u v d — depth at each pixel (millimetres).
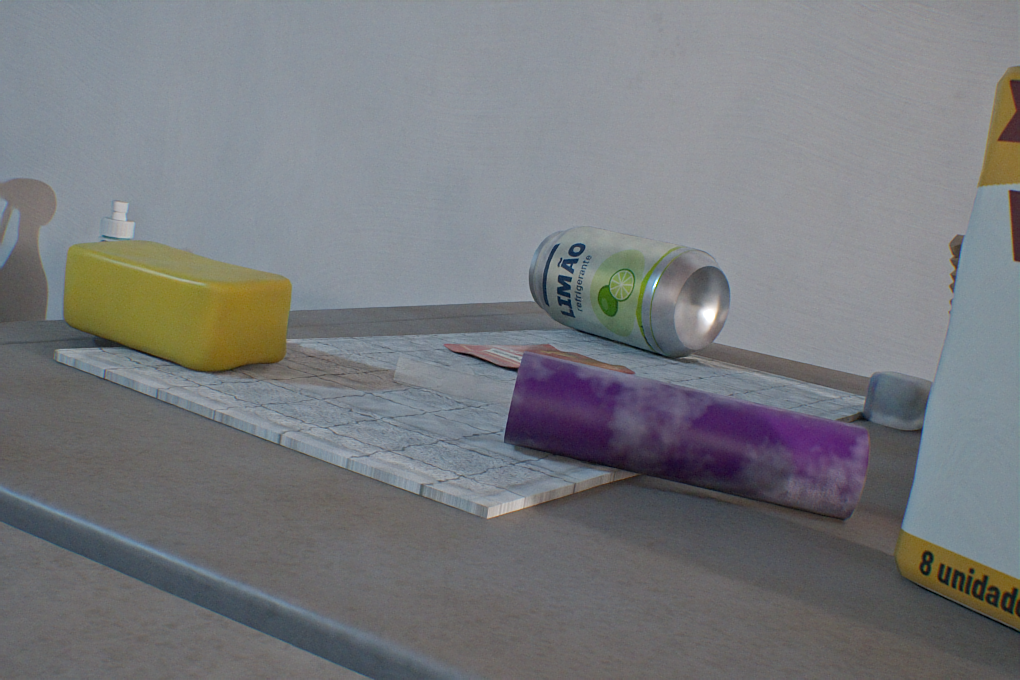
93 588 257
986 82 849
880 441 576
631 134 981
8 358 448
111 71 1260
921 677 280
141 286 469
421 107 1077
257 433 395
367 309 734
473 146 1053
